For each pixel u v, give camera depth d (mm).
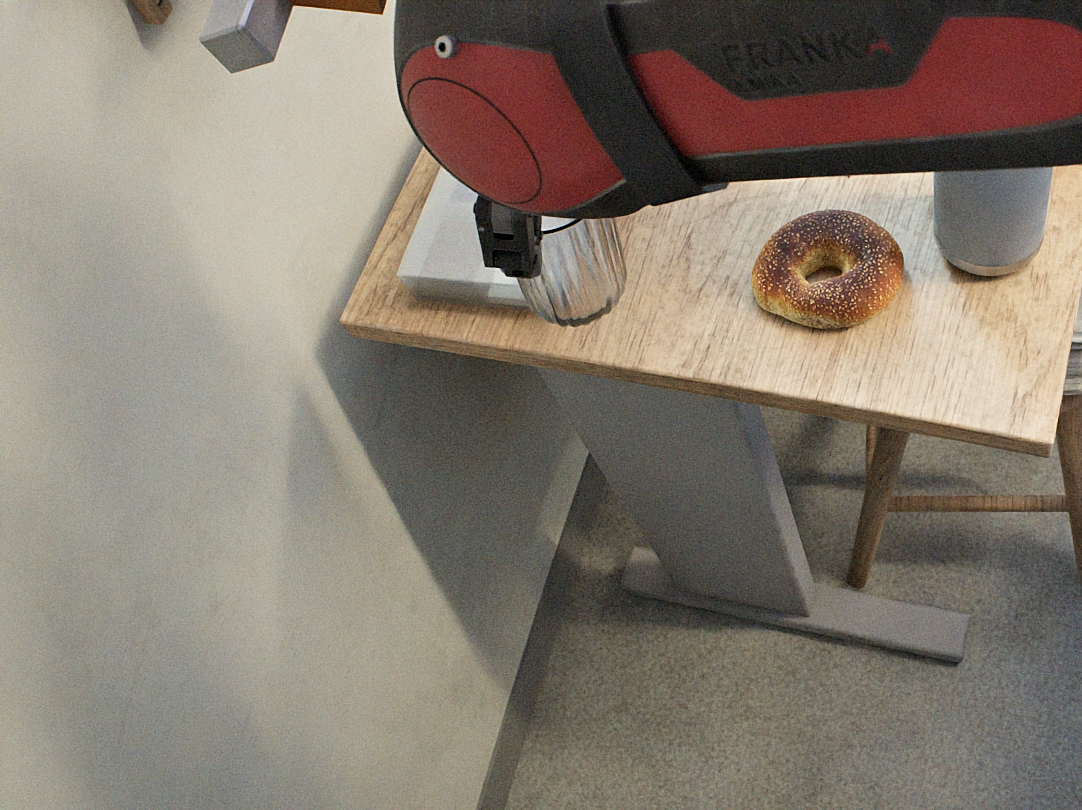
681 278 823
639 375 804
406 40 289
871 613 1463
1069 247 814
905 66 240
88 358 627
